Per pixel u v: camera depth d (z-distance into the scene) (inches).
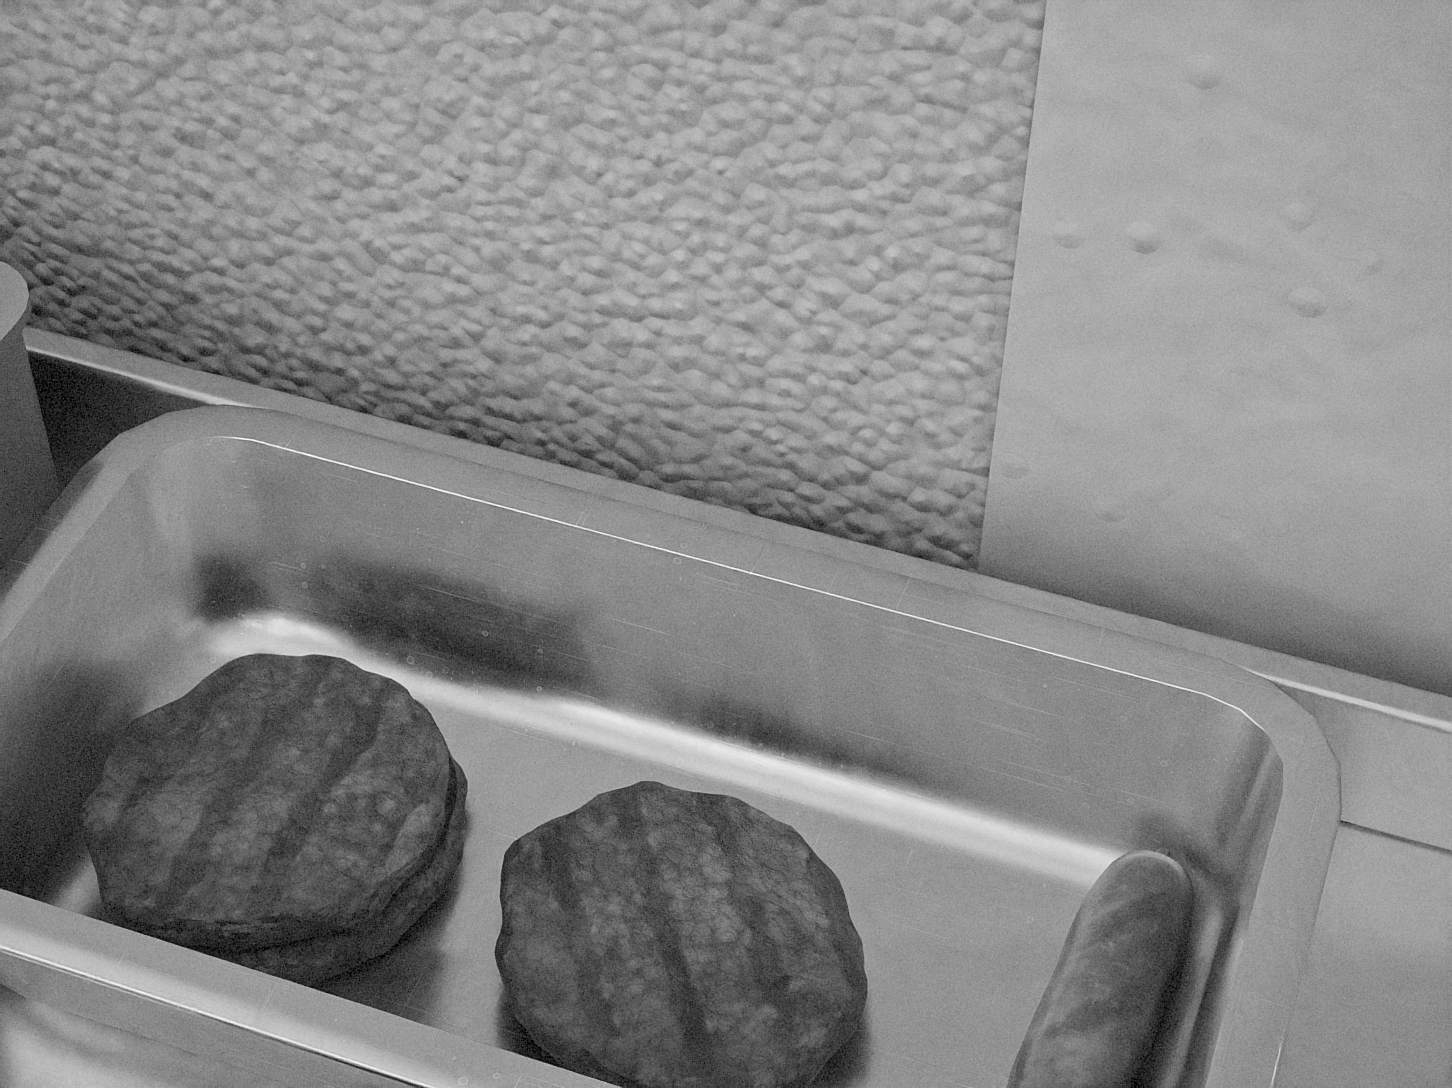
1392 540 25.20
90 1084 23.61
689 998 23.53
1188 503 25.79
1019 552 27.09
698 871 24.56
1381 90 21.83
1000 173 23.96
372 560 26.41
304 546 26.63
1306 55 21.85
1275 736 23.37
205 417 26.21
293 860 23.86
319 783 24.41
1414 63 21.55
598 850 24.78
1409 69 21.61
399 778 24.46
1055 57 22.74
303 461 25.91
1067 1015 22.97
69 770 25.45
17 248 29.51
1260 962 21.61
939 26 23.08
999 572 27.40
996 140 23.72
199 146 27.36
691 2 23.85
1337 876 25.47
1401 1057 23.99
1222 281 23.78
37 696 24.69
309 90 26.26
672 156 25.19
